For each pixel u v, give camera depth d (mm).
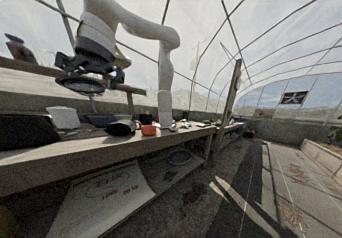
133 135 356
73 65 211
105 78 470
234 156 1352
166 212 541
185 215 531
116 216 379
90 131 356
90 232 324
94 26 213
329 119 1815
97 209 389
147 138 332
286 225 520
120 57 266
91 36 209
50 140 228
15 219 338
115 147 259
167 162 844
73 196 434
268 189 774
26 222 357
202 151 1442
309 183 888
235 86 681
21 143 193
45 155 180
